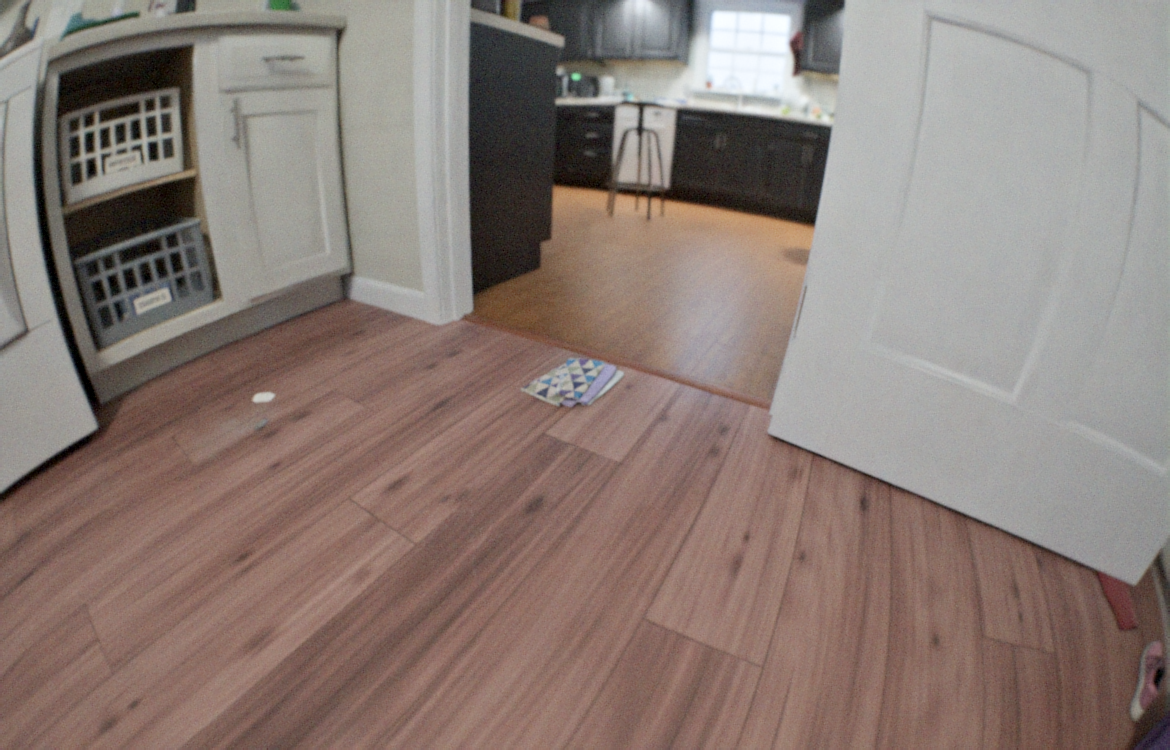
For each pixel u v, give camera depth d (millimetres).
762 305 1598
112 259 1020
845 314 704
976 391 599
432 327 1275
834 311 714
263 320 1228
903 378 675
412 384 997
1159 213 290
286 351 1110
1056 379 502
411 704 412
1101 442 464
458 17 947
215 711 345
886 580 569
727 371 1127
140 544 515
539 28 1393
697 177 3944
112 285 1079
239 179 951
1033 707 334
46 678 247
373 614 505
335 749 350
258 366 1031
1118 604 406
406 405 922
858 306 685
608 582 580
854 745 366
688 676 462
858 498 727
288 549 572
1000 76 409
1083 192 388
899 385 683
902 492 738
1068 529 529
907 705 396
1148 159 274
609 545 637
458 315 1324
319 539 597
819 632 504
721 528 671
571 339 1243
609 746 389
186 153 936
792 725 399
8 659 208
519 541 635
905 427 698
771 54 3629
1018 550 585
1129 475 427
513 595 554
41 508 496
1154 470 385
